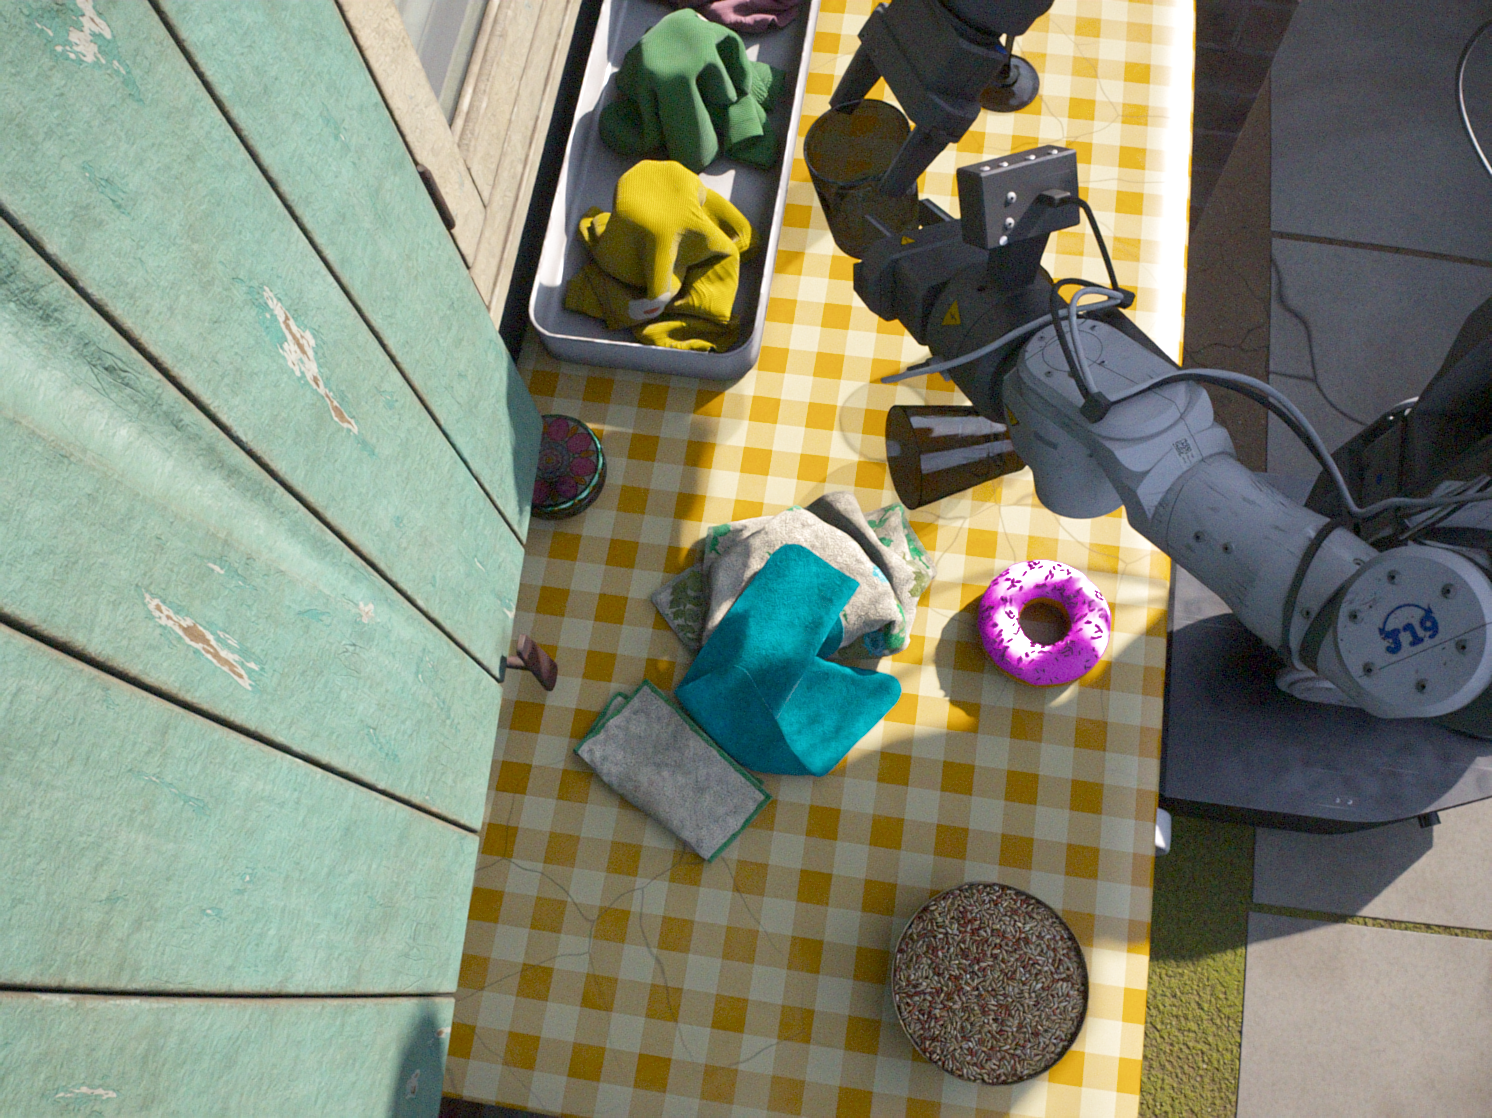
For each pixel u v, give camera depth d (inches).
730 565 39.60
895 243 33.96
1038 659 38.15
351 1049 26.34
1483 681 20.89
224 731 20.17
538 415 38.32
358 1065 26.78
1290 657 24.99
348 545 24.92
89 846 16.49
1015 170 28.78
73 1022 16.14
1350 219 77.76
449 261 29.49
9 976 14.72
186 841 19.12
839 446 42.23
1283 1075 62.17
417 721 29.27
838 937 37.12
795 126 45.10
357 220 24.09
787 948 37.08
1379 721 61.04
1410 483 42.39
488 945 37.50
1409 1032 62.46
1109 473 27.56
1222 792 60.31
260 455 20.84
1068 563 40.53
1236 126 61.85
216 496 19.45
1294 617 24.55
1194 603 63.39
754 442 42.43
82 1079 16.33
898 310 34.32
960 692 39.32
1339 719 61.17
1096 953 36.65
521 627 40.67
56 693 15.62
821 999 36.59
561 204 44.17
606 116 45.51
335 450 23.78
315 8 21.48
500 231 39.77
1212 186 66.60
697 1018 36.57
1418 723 60.91
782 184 43.48
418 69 31.87
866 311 43.84
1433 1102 61.26
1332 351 74.88
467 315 31.04
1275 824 63.29
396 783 28.16
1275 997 63.41
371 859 26.93
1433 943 63.81
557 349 42.69
